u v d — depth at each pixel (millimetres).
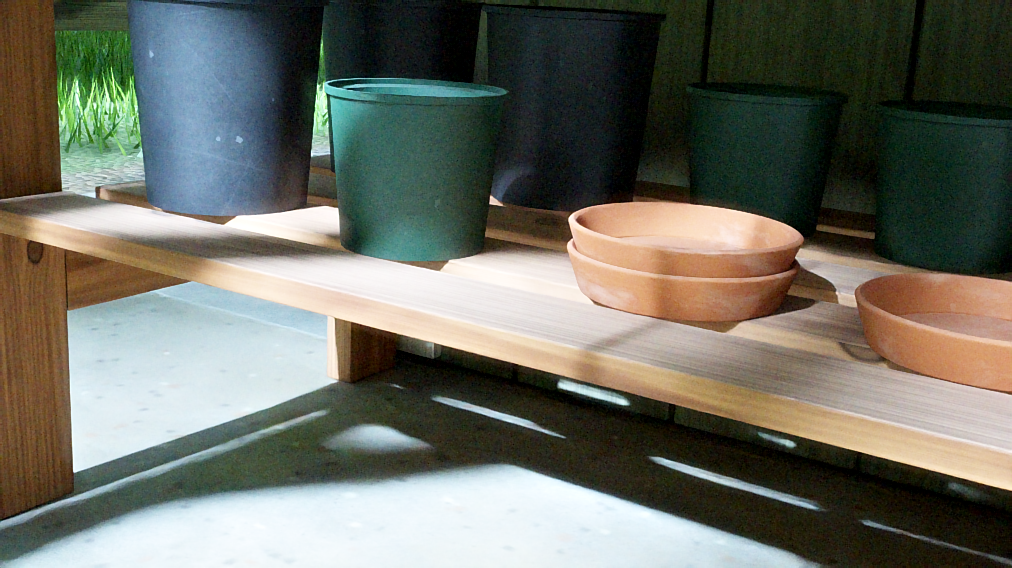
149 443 1174
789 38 1127
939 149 841
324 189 1057
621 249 694
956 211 848
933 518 1099
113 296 1056
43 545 961
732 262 681
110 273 1049
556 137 996
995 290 715
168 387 1331
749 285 688
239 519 1023
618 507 1086
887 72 1083
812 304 752
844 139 1116
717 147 943
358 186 805
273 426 1234
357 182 805
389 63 1074
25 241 968
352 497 1077
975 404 580
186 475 1105
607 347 639
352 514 1043
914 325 611
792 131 919
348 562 958
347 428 1239
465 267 811
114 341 1481
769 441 1215
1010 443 531
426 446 1202
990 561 1021
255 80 897
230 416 1255
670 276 683
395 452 1183
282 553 967
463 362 1417
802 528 1064
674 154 1215
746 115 921
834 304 754
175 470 1115
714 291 684
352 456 1168
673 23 1190
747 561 996
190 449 1164
